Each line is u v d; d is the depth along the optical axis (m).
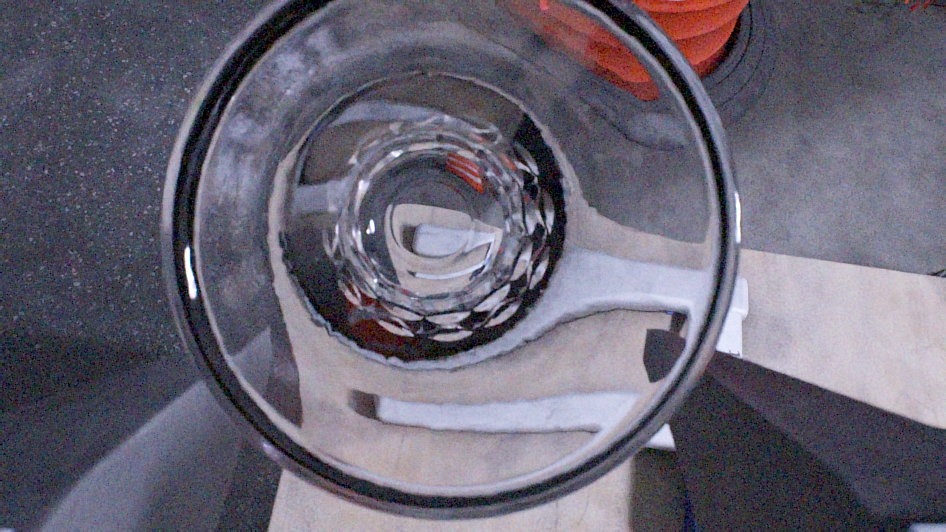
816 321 0.445
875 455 0.063
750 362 0.094
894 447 0.065
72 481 0.055
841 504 0.058
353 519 0.368
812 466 0.063
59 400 0.074
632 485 0.389
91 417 0.069
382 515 0.370
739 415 0.079
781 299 0.449
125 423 0.068
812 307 0.449
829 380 0.428
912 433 0.069
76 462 0.059
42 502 0.053
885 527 0.053
